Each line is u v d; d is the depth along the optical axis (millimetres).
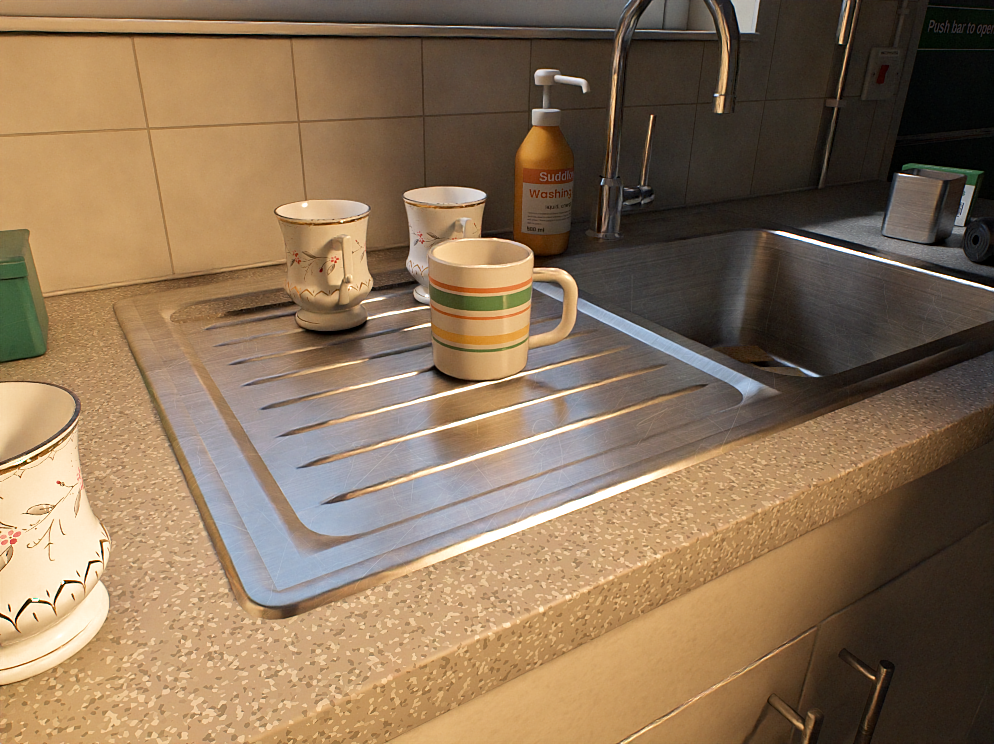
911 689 789
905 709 804
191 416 505
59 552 296
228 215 794
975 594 787
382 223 894
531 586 359
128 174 729
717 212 1111
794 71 1179
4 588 282
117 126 709
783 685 603
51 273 725
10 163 675
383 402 542
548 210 851
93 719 286
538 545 388
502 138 939
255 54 751
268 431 501
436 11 974
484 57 886
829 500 461
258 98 767
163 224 763
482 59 885
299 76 781
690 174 1140
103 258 745
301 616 338
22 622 287
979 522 711
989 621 852
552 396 553
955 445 535
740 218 1079
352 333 664
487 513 409
